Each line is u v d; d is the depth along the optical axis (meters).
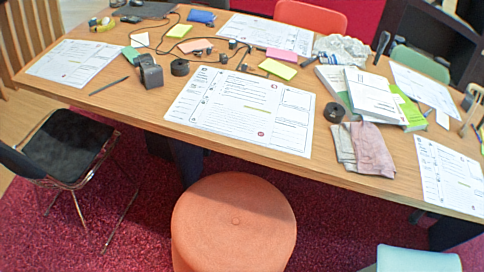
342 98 0.882
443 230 1.200
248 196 0.940
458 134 0.899
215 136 0.739
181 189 1.457
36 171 0.631
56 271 1.004
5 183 1.269
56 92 0.801
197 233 0.826
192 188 0.941
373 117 0.831
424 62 1.317
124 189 1.404
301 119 0.822
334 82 0.941
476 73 1.806
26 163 0.587
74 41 1.048
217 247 0.802
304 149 0.741
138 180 1.455
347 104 0.864
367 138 0.745
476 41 1.599
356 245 1.312
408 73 1.174
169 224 1.303
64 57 0.952
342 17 1.356
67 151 0.975
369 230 1.381
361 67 1.111
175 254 0.877
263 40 1.144
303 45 1.165
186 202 0.899
